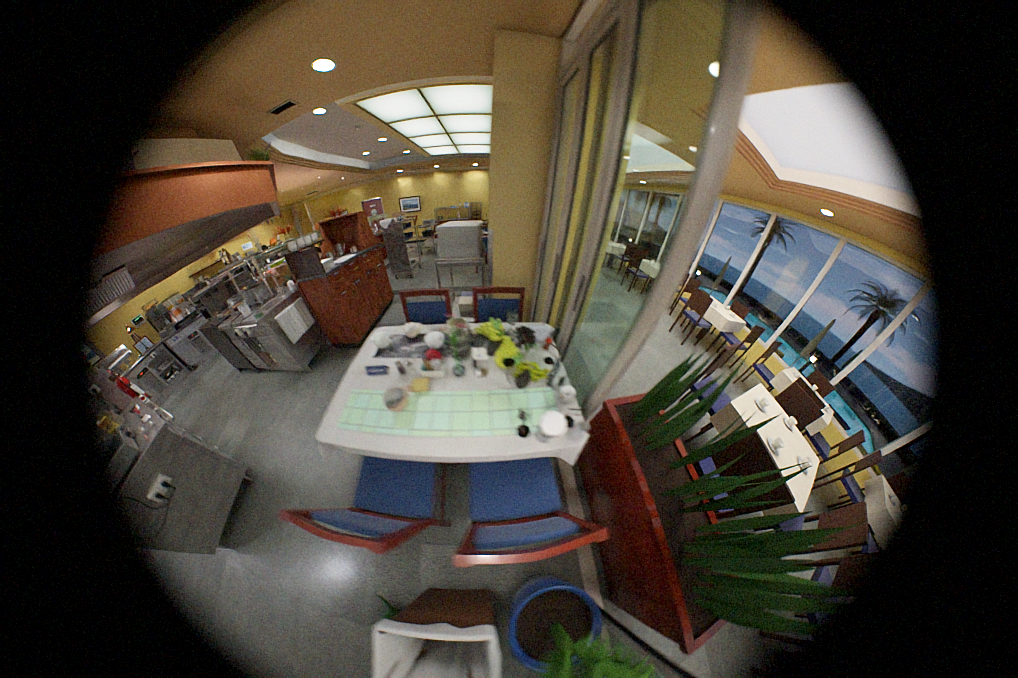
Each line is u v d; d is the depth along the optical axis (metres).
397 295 3.031
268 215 1.310
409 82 0.849
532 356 1.003
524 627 0.308
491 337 1.031
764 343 1.766
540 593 0.407
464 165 4.857
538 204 1.328
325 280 1.319
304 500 0.703
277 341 1.148
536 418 0.727
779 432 0.517
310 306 1.450
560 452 0.696
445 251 1.586
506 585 0.600
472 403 0.764
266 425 0.993
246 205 0.552
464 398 0.780
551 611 0.357
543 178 1.177
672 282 0.382
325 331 1.707
